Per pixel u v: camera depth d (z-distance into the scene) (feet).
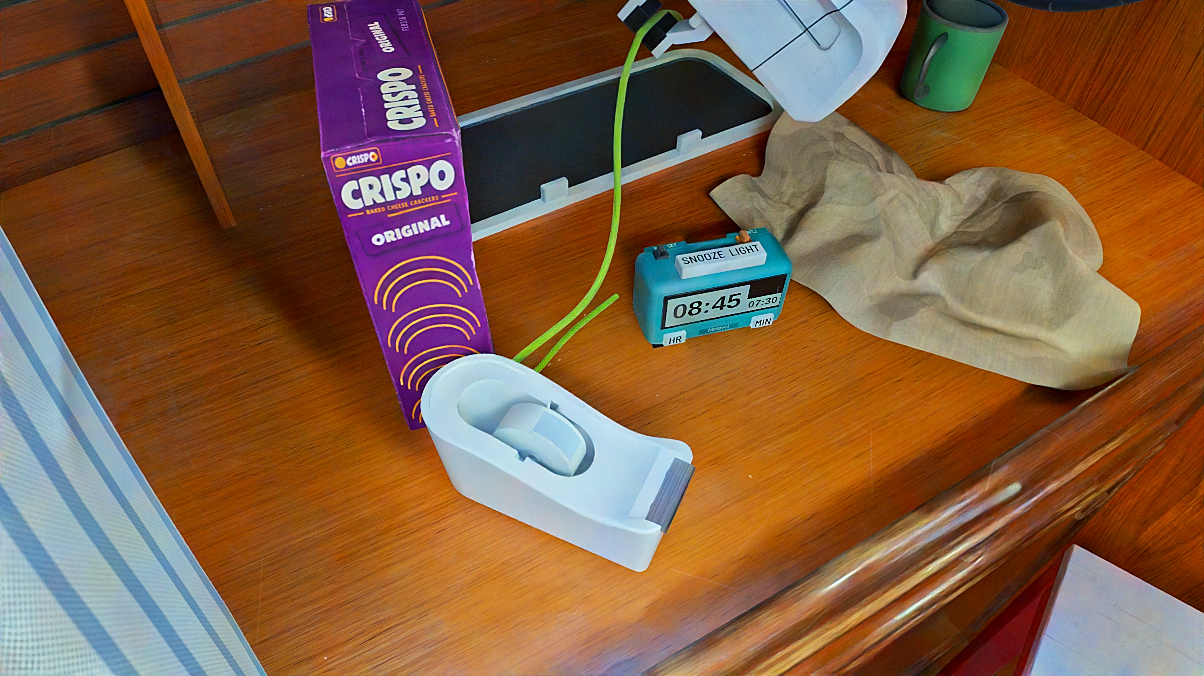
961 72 2.357
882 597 1.539
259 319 1.807
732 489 1.518
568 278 1.917
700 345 1.774
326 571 1.386
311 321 1.805
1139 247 2.044
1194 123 2.200
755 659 1.262
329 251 1.973
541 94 2.455
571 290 1.889
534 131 2.357
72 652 0.346
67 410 0.462
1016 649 2.224
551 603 1.355
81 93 2.147
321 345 1.755
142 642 0.424
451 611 1.342
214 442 1.570
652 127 2.358
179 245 1.982
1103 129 2.446
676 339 1.724
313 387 1.673
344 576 1.381
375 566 1.395
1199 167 2.233
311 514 1.464
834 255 1.883
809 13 1.204
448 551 1.419
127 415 1.611
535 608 1.348
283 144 2.297
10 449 0.359
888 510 1.490
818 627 1.359
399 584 1.373
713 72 2.621
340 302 1.849
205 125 2.366
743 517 1.477
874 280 1.872
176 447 1.559
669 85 2.531
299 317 1.814
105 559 0.421
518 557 1.414
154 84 2.254
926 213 1.960
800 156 2.055
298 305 1.840
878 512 1.487
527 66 2.628
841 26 1.184
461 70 2.604
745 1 1.233
